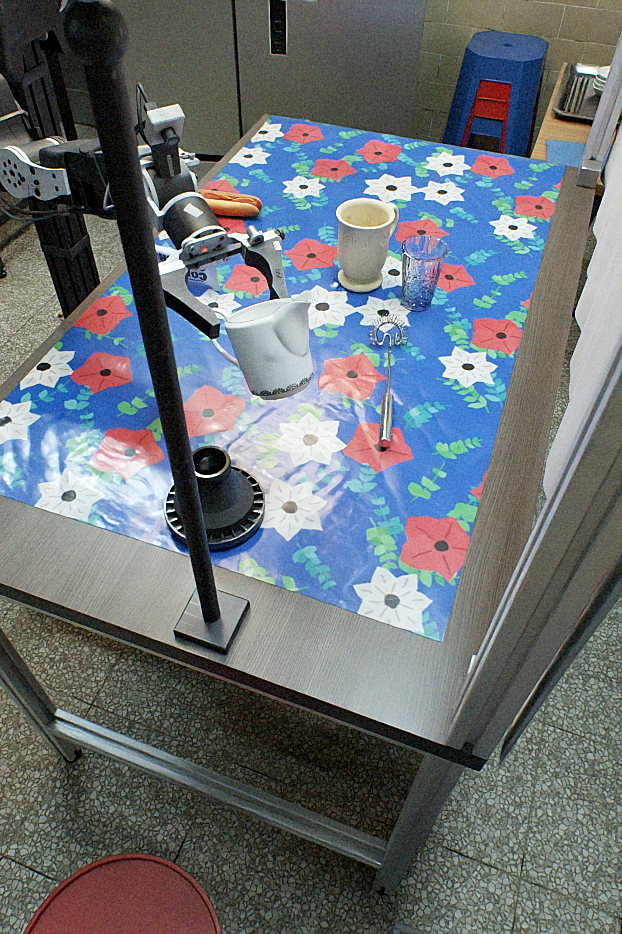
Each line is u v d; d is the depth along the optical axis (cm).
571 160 156.6
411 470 85.4
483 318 105.6
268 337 66.5
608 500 35.6
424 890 126.6
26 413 91.2
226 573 75.6
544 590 41.5
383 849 111.5
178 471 52.1
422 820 86.0
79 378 95.8
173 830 132.7
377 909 124.5
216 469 80.0
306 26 181.9
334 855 130.1
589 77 187.0
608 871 129.0
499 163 138.2
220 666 69.4
